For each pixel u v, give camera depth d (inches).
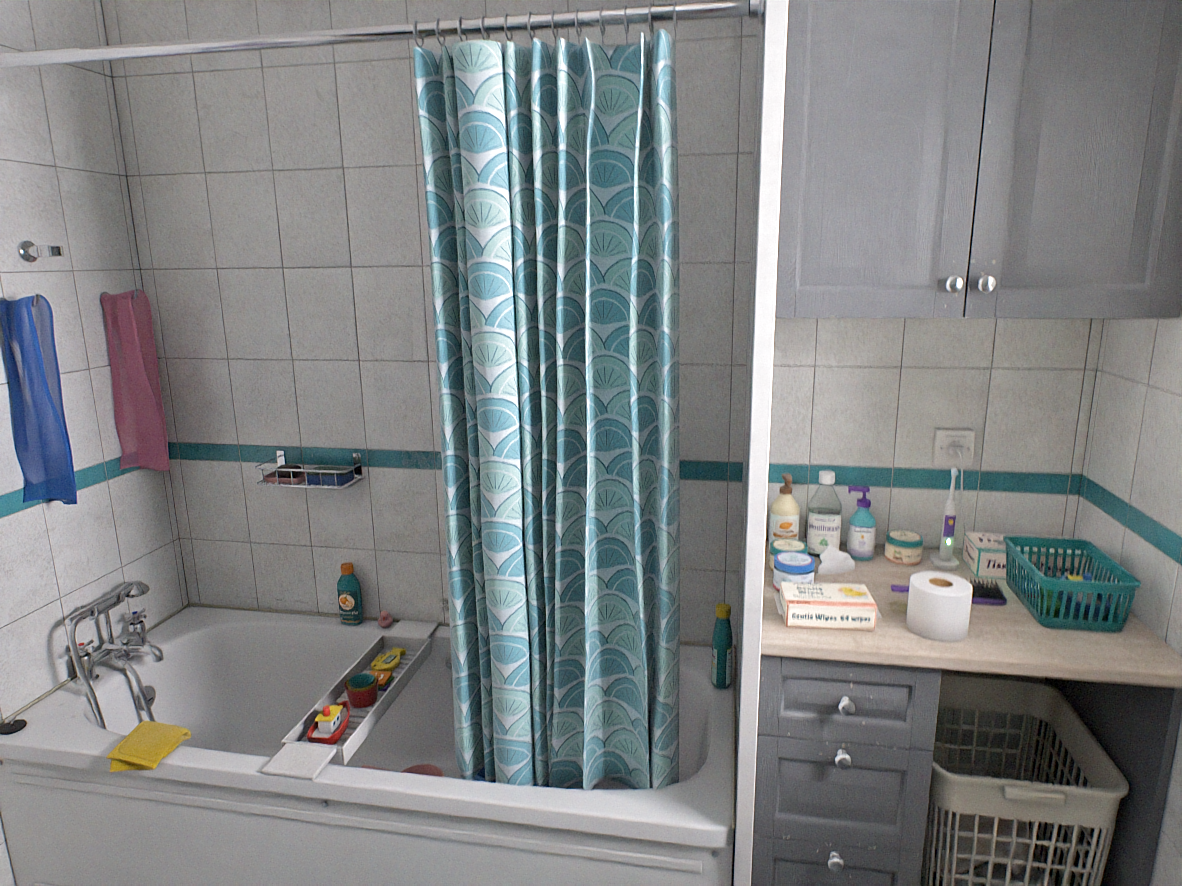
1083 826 59.48
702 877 57.73
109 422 81.32
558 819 58.26
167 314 85.53
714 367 75.73
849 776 60.06
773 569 67.06
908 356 72.11
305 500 87.77
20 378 69.59
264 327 83.71
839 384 73.87
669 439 53.20
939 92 56.11
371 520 86.78
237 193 80.73
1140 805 58.52
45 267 73.22
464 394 57.83
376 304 80.71
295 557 89.79
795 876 62.90
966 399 72.05
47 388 69.61
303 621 89.26
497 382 53.59
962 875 62.73
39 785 68.33
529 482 56.41
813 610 59.13
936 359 71.72
